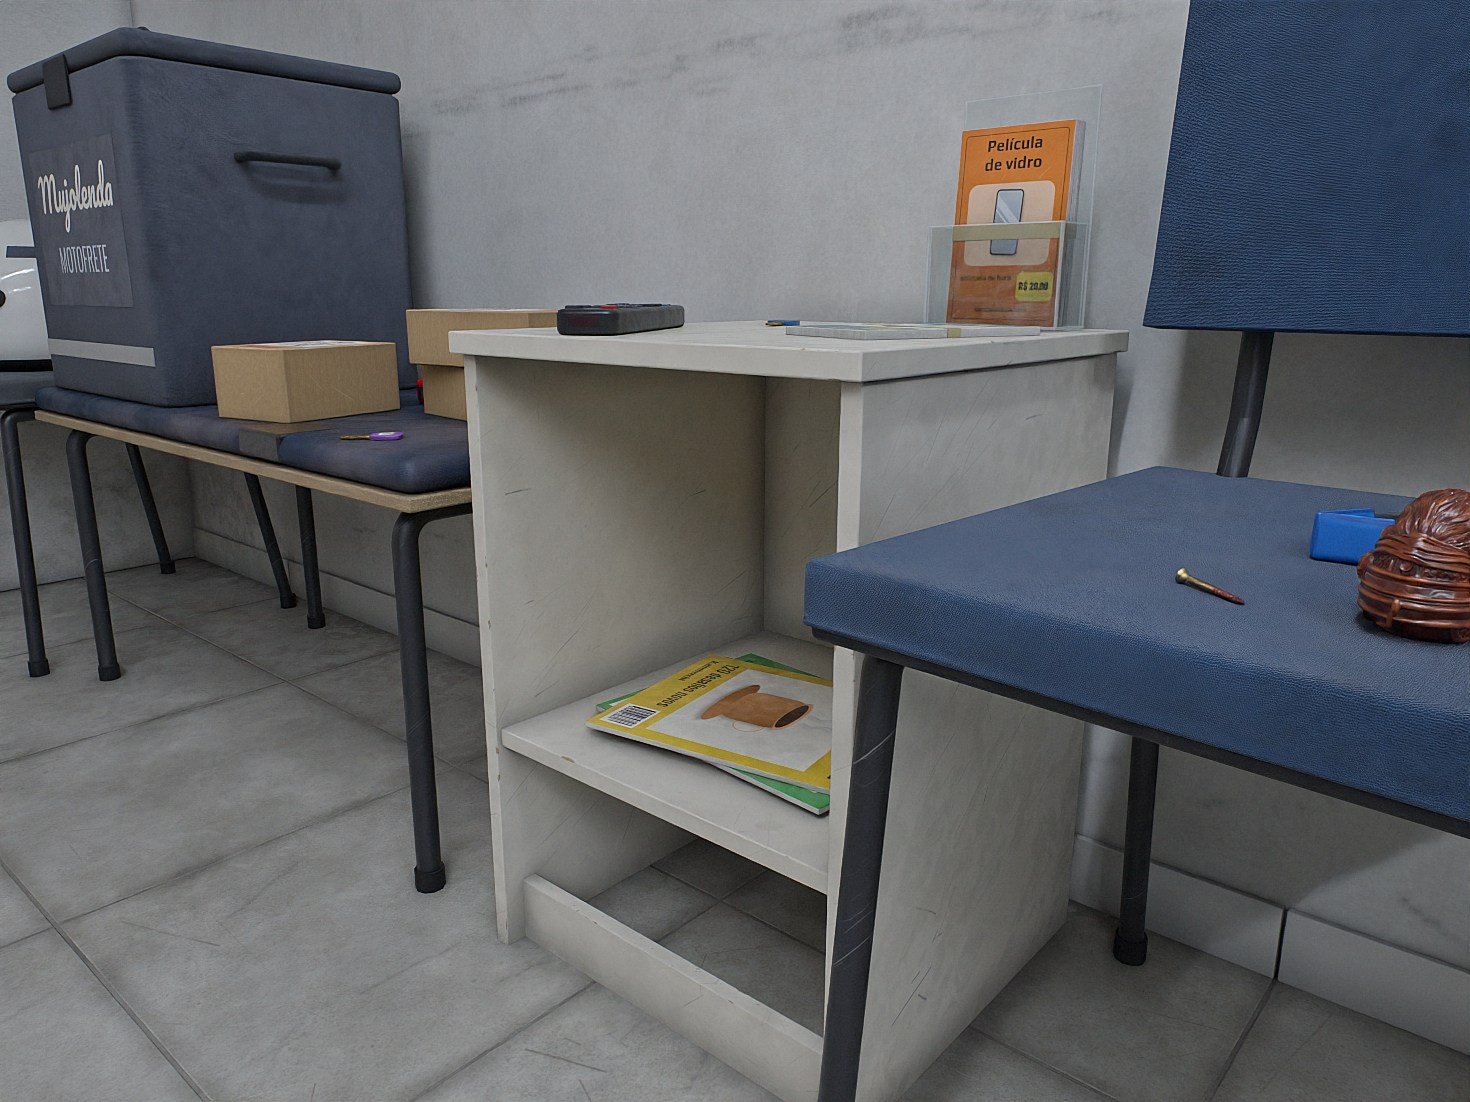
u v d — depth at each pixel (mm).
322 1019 866
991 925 864
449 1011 876
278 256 1334
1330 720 362
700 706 927
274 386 1123
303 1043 839
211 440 1147
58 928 990
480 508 867
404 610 978
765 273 1158
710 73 1159
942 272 1016
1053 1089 792
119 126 1205
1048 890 952
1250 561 525
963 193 882
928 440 661
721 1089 791
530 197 1395
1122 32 868
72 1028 855
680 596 1068
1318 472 831
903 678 686
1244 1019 868
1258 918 918
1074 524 607
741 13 1117
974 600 464
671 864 1100
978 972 859
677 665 1070
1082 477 859
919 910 758
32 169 1417
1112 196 897
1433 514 402
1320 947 888
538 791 962
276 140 1309
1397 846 842
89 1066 814
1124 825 994
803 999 891
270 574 2113
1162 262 757
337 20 1618
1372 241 661
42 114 1358
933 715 726
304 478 1019
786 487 1123
